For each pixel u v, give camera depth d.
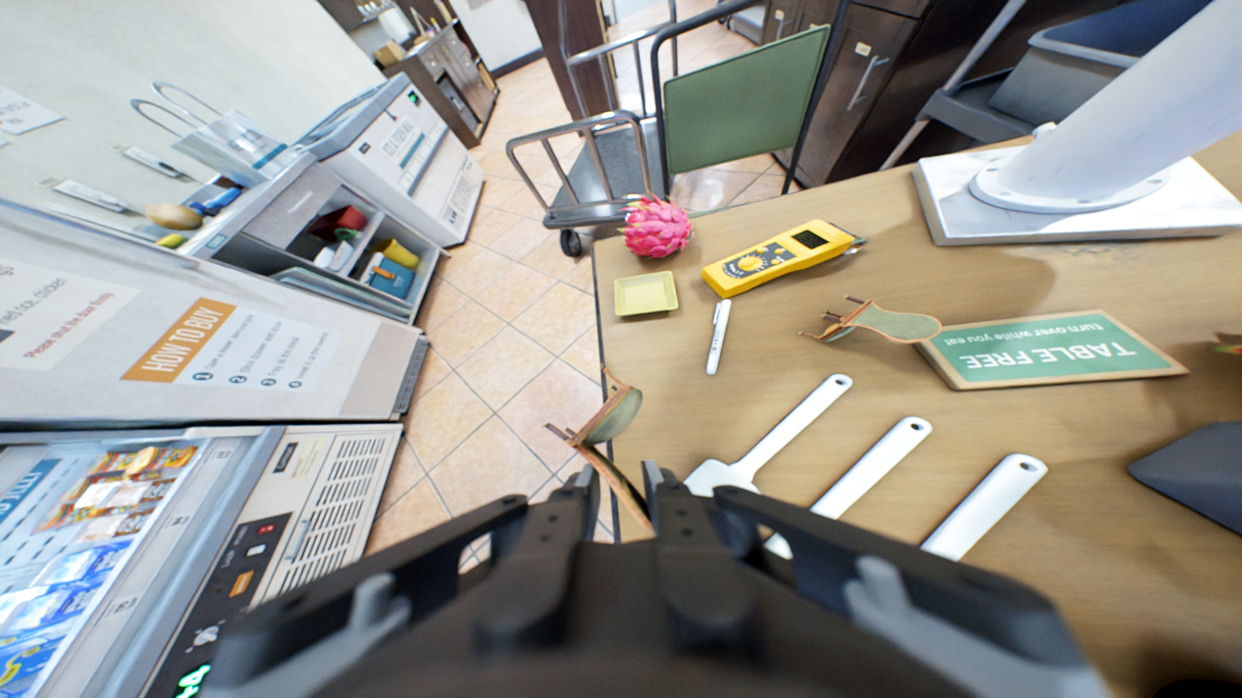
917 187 0.328
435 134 1.897
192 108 1.266
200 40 1.347
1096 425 0.191
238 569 0.709
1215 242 0.222
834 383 0.247
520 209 2.008
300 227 1.116
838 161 0.965
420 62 2.350
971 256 0.273
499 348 1.344
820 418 0.242
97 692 0.540
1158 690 0.138
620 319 0.366
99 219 0.918
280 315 0.905
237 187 1.194
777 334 0.292
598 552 0.054
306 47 1.834
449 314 1.612
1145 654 0.145
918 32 0.643
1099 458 0.184
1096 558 0.165
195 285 0.752
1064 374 0.202
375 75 2.336
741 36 2.401
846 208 0.347
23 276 0.549
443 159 1.921
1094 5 0.615
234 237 0.961
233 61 1.449
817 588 0.054
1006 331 0.225
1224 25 0.160
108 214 1.001
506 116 3.325
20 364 0.528
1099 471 0.181
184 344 0.712
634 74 2.727
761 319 0.306
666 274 0.363
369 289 1.348
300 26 1.829
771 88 0.529
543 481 0.949
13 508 0.702
